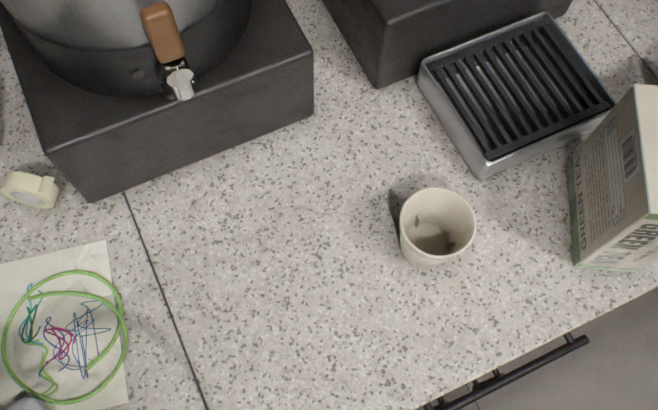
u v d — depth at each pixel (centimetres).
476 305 65.1
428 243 67.2
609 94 70.0
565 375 150.0
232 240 67.6
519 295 65.6
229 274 66.1
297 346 63.3
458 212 63.3
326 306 64.9
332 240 67.7
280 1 64.1
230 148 71.6
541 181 70.7
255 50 61.7
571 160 69.9
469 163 70.2
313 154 71.7
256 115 67.5
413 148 72.2
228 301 65.0
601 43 78.2
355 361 62.8
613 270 66.5
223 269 66.3
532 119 69.1
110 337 63.4
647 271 66.7
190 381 61.9
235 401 61.2
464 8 67.0
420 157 71.7
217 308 64.7
